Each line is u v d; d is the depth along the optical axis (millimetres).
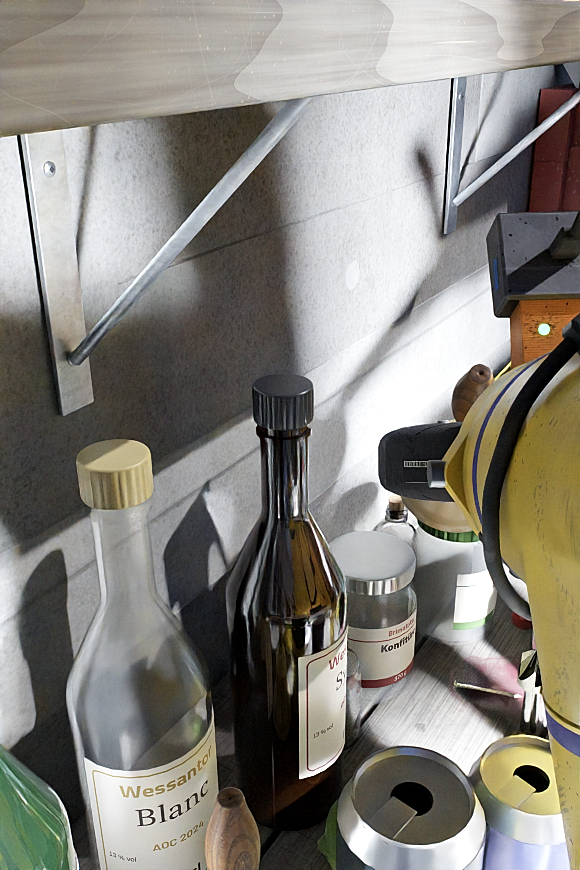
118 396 519
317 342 713
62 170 434
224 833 385
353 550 649
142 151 490
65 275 452
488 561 284
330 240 693
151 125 492
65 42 129
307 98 334
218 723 647
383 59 212
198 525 623
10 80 123
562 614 240
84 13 131
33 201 424
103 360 501
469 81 857
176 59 150
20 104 125
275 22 172
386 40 211
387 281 800
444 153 845
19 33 122
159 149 502
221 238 571
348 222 712
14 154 417
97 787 432
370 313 784
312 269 680
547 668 254
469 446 331
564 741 250
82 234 465
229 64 163
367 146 711
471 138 894
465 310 991
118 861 451
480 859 372
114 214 482
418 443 413
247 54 167
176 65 151
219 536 651
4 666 488
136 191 493
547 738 630
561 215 382
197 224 386
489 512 272
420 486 413
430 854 355
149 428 551
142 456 385
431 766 396
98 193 469
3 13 119
